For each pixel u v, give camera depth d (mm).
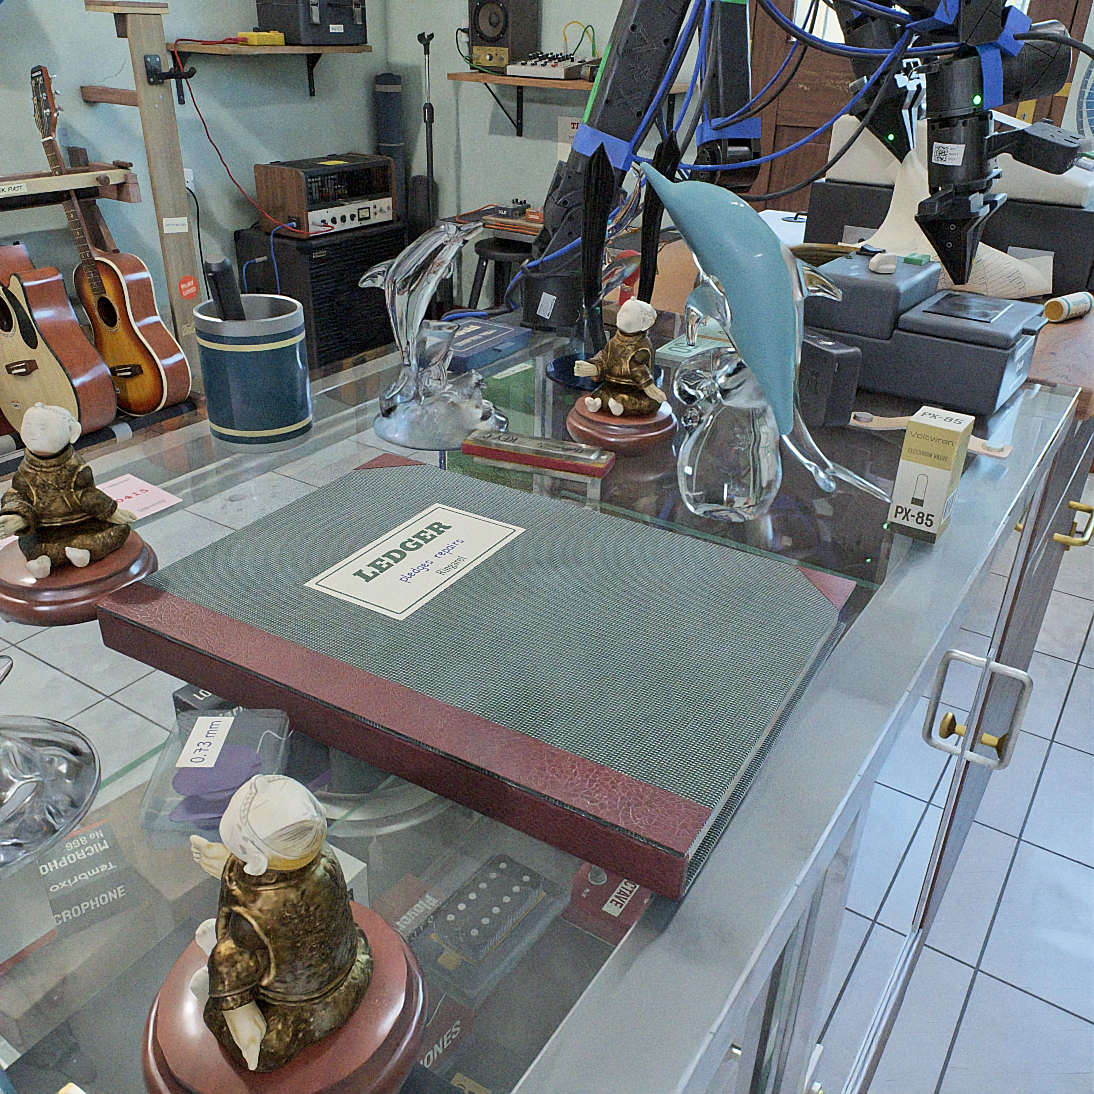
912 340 792
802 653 447
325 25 3160
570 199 896
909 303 816
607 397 705
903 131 1070
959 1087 1257
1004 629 985
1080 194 1090
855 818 497
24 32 2684
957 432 564
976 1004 1363
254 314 708
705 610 477
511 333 904
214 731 394
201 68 3151
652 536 543
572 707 407
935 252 1065
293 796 251
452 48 3627
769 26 3011
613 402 697
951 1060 1289
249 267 3343
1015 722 976
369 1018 280
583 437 702
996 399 775
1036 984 1395
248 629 451
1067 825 1672
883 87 933
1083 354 950
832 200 1224
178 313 2963
